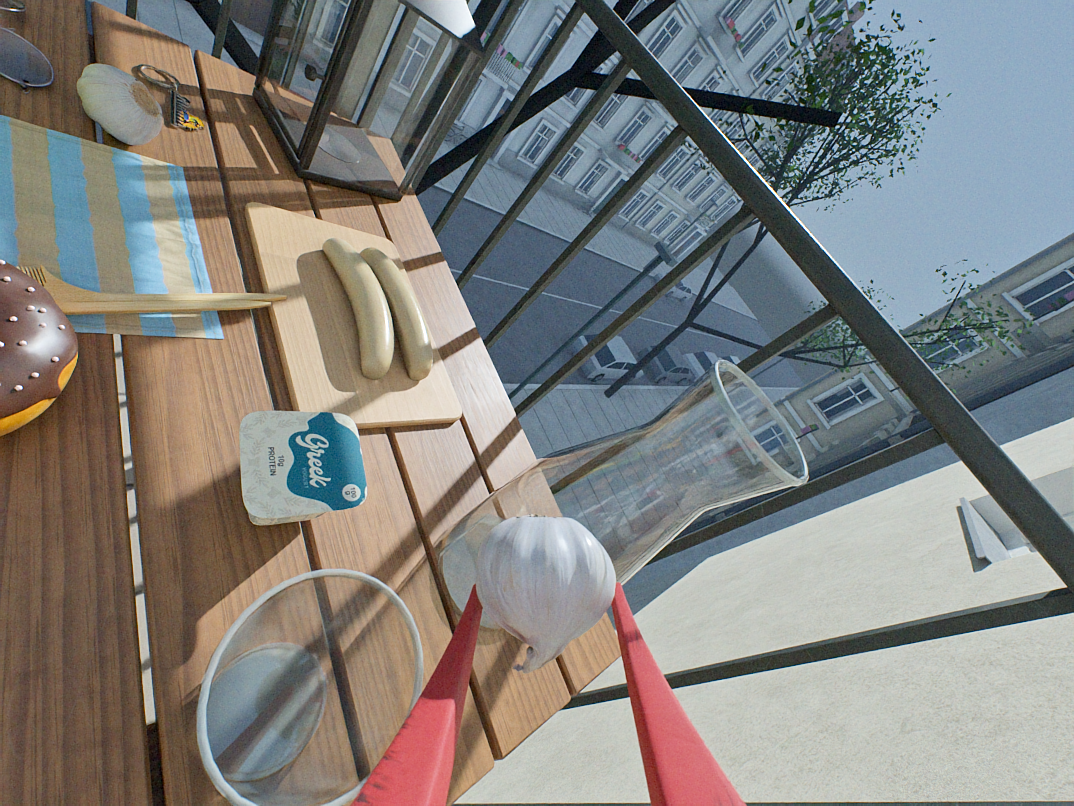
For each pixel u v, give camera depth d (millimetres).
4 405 192
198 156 385
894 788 865
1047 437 3099
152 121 335
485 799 1681
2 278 205
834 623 1747
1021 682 979
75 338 224
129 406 251
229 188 389
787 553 3402
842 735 1086
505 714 289
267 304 330
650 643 2736
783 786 1012
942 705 1025
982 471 297
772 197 381
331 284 391
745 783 1082
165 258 312
